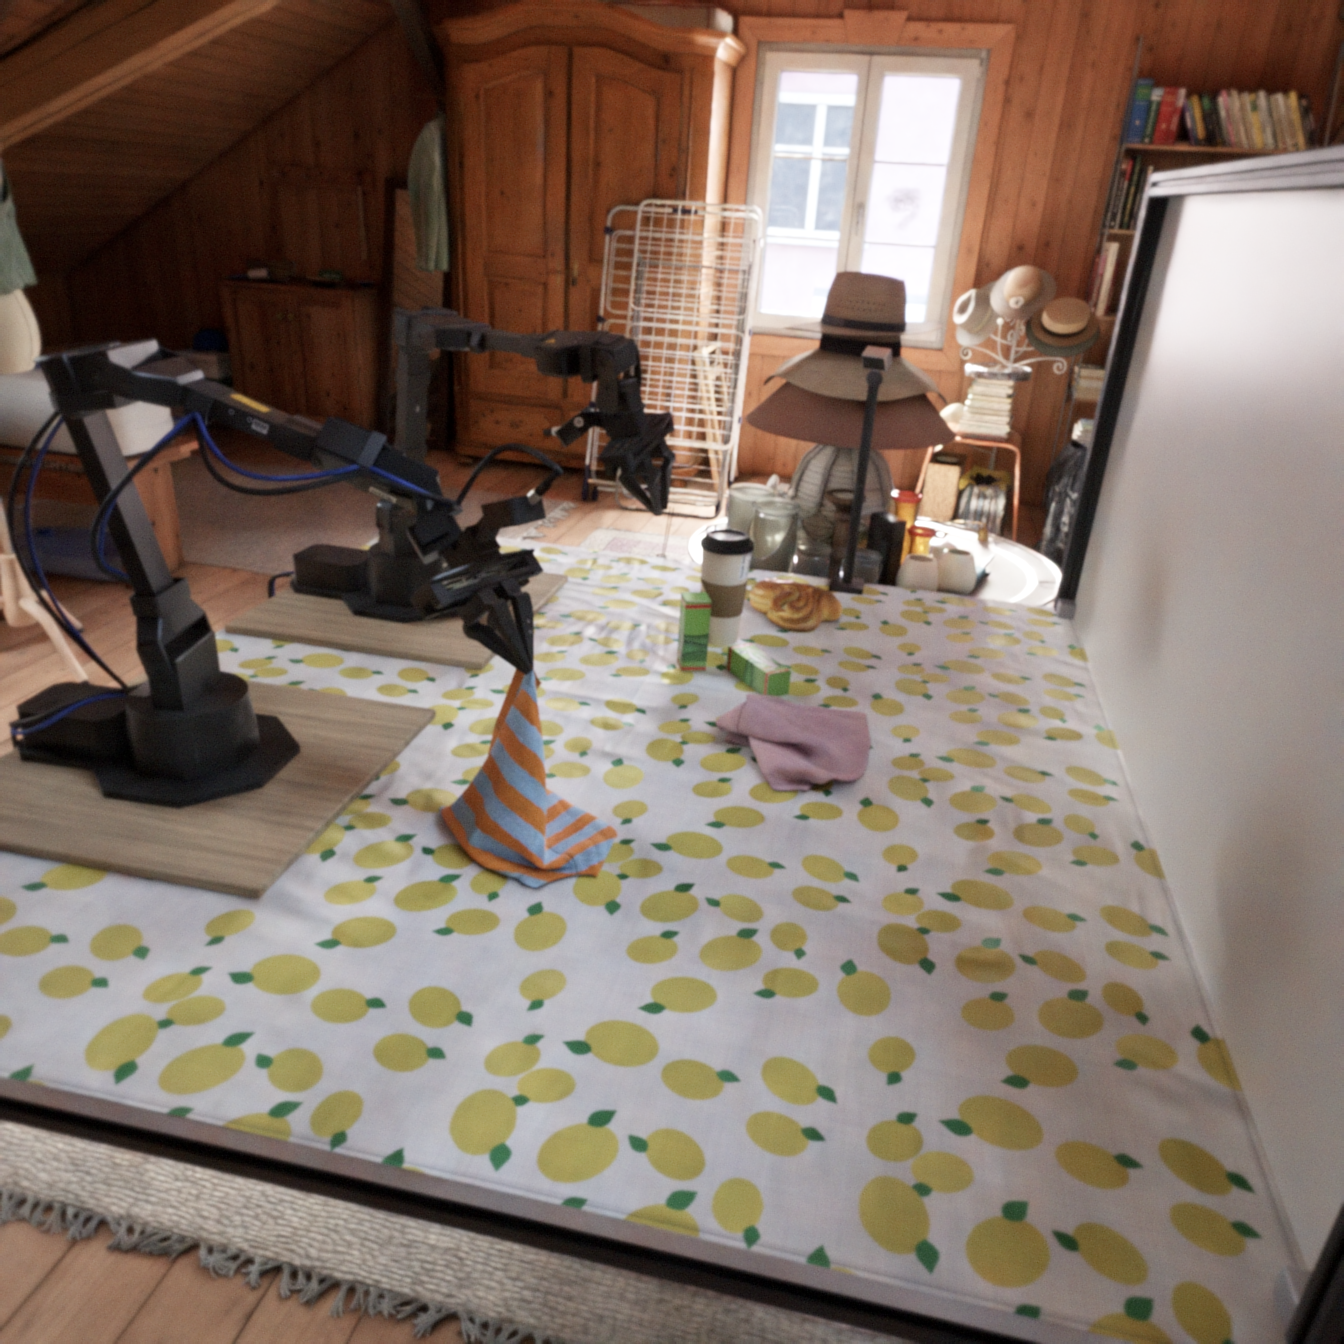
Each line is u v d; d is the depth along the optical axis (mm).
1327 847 765
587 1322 1400
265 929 962
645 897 1037
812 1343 1392
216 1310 1394
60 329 6234
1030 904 1065
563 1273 1460
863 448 1794
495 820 1054
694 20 4633
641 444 1338
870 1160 769
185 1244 1469
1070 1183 761
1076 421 5270
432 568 1634
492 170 4884
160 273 6073
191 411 1010
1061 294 5064
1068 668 1627
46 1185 1541
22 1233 1478
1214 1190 764
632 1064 839
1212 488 1156
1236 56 4561
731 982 933
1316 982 753
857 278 2384
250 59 4897
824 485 2537
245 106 5337
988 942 1005
